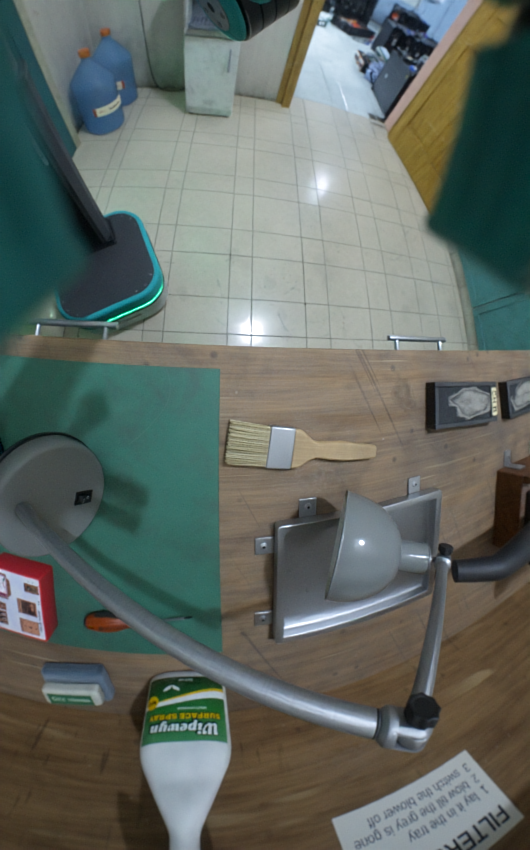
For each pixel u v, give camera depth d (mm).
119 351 304
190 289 1201
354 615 257
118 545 242
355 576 170
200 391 309
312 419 331
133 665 195
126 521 252
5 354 268
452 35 1001
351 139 1729
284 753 126
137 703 173
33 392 264
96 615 197
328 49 2191
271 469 306
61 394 272
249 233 1333
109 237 897
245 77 1480
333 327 1299
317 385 343
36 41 638
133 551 244
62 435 218
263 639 240
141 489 266
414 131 1579
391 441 345
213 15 165
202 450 292
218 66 1148
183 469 282
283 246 1354
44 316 1030
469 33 865
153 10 966
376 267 1450
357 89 2007
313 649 244
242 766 109
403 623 273
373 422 346
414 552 191
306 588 268
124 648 200
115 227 930
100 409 279
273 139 1554
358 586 167
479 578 204
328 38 2311
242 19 151
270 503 295
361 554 178
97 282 869
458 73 1066
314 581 272
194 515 271
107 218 932
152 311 1069
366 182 1626
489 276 1300
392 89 1748
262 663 228
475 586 308
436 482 343
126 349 306
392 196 1648
